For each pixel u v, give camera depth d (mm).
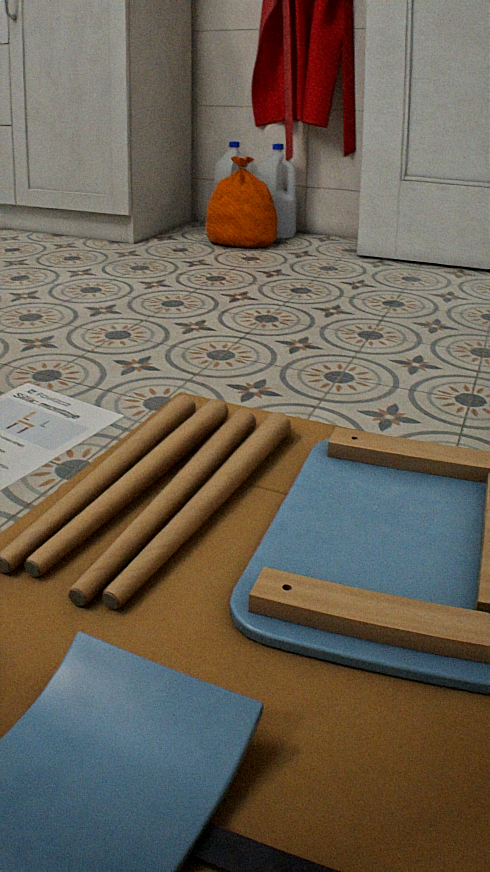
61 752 452
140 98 2063
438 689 524
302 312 1515
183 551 728
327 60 2040
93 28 2002
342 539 718
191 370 1218
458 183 1800
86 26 2012
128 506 810
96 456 936
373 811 414
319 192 2233
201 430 943
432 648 546
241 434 934
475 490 794
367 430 999
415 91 1797
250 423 961
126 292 1660
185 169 2371
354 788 436
